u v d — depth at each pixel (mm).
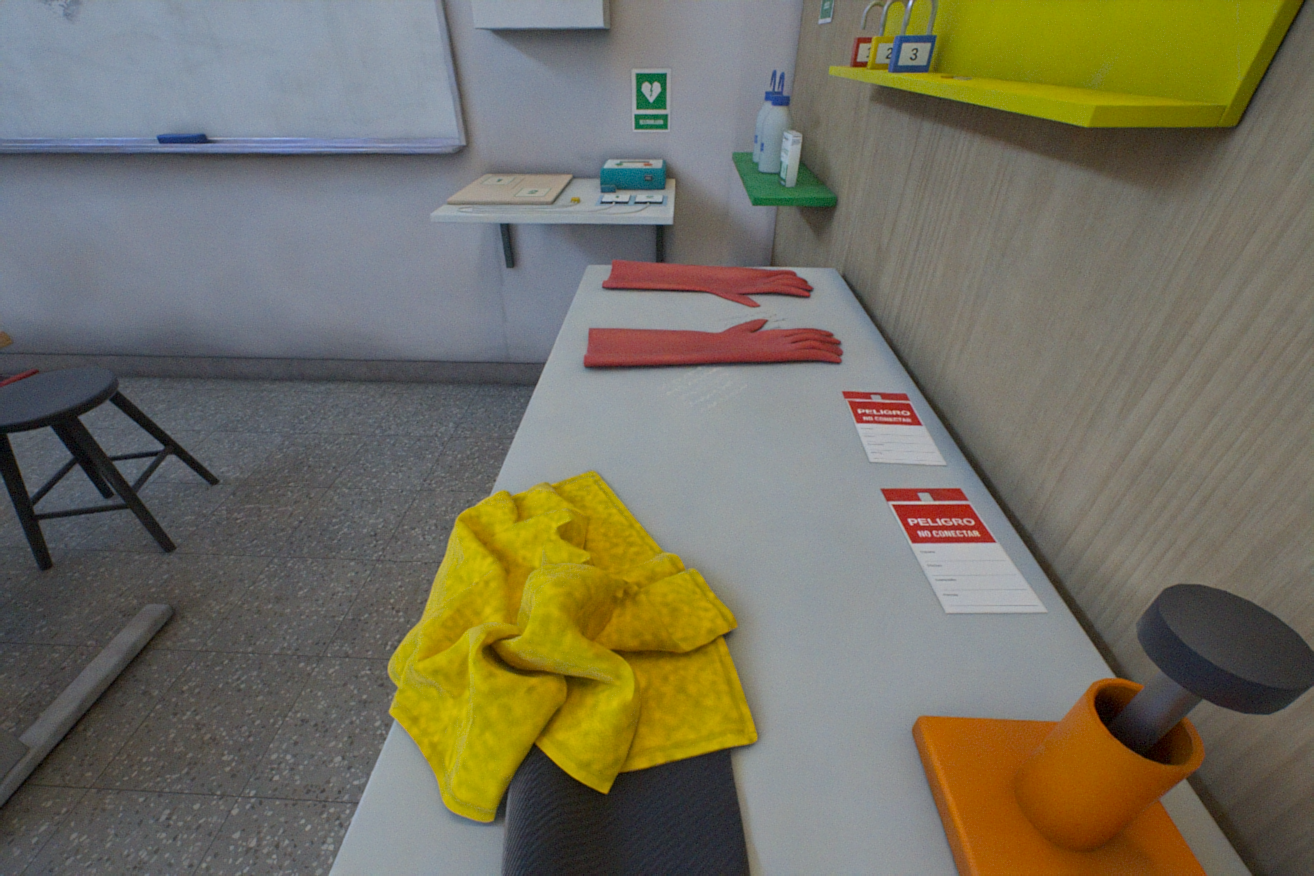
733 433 636
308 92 1736
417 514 1696
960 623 426
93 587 1473
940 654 405
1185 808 323
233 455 1946
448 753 343
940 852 306
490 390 2303
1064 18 471
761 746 353
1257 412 321
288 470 1875
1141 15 392
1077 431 463
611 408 681
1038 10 506
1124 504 413
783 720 366
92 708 1203
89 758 1118
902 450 606
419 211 1952
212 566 1530
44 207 2011
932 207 737
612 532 503
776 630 422
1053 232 499
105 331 2299
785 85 1680
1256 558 319
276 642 1334
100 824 1023
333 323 2225
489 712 319
